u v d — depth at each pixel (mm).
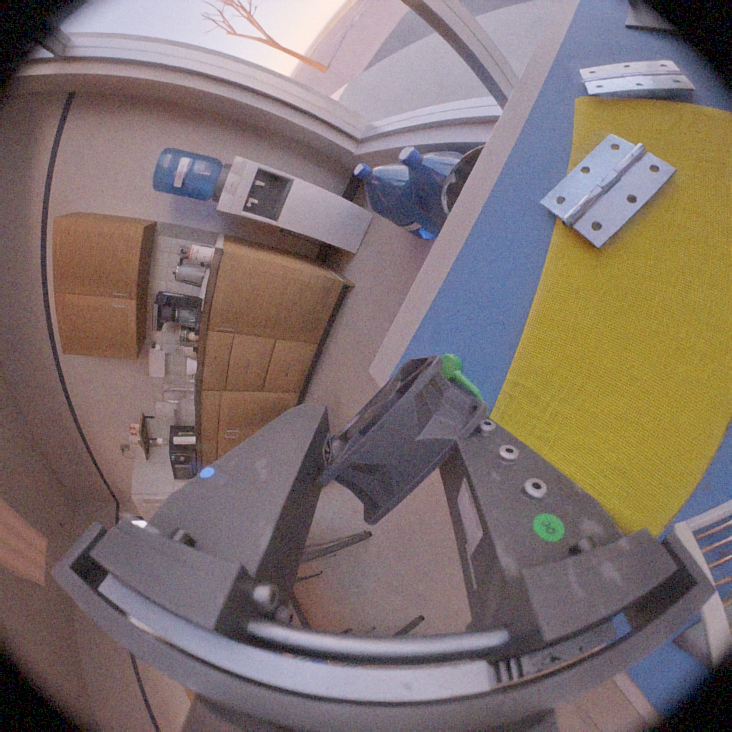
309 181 1485
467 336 153
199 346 1257
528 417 116
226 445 1860
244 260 1132
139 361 1589
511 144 117
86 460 1648
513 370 125
